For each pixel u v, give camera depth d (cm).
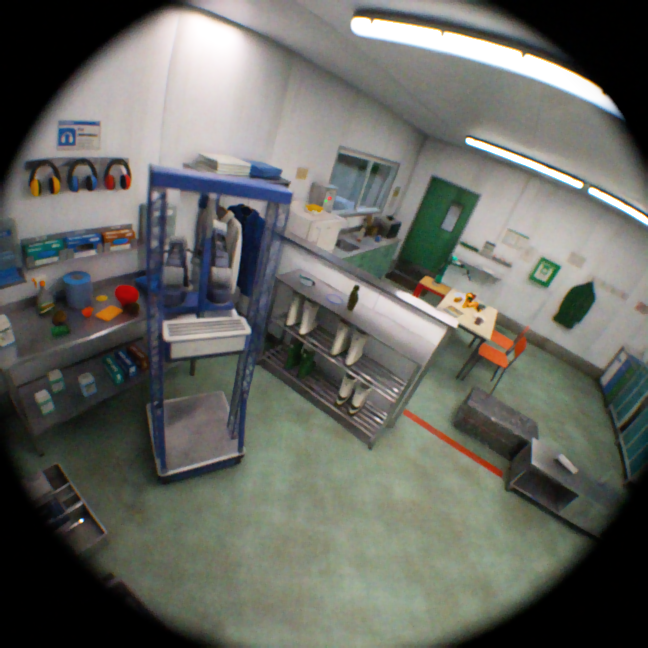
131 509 175.1
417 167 606.5
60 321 170.1
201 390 271.5
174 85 182.6
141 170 196.5
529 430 301.5
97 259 201.6
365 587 177.3
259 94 240.2
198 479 206.2
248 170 233.8
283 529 195.4
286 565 177.1
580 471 253.7
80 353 223.4
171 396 256.2
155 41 155.7
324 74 285.3
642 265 450.2
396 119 452.0
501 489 271.4
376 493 237.3
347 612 162.3
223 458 207.1
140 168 195.1
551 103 144.7
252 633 140.1
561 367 538.0
